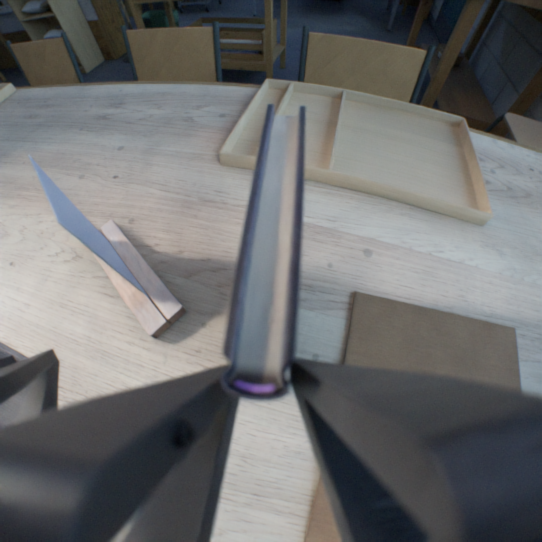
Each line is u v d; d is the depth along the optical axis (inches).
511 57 48.33
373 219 12.40
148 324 9.62
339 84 24.78
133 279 9.81
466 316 10.06
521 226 12.20
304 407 2.81
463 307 10.25
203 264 11.50
